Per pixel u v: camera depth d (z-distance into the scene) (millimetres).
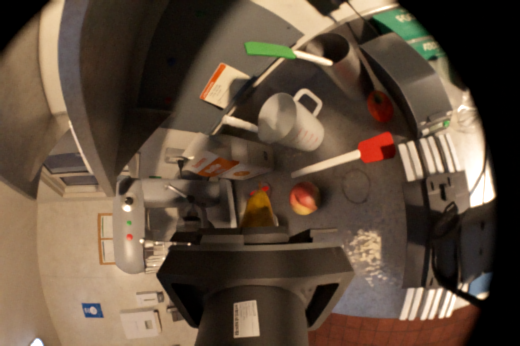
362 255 265
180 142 699
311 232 88
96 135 178
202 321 67
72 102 92
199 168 504
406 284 135
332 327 990
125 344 1160
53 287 910
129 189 552
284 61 286
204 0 102
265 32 201
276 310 57
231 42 241
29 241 745
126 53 165
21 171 179
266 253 79
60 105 255
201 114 526
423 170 123
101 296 1182
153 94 388
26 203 711
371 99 163
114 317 1193
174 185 651
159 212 1624
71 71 55
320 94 313
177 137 656
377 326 623
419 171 119
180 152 748
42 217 963
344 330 879
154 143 668
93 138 168
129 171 995
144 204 632
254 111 504
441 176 66
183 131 620
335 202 329
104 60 97
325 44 155
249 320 53
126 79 265
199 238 94
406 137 144
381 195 225
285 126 445
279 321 53
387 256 209
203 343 53
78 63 52
